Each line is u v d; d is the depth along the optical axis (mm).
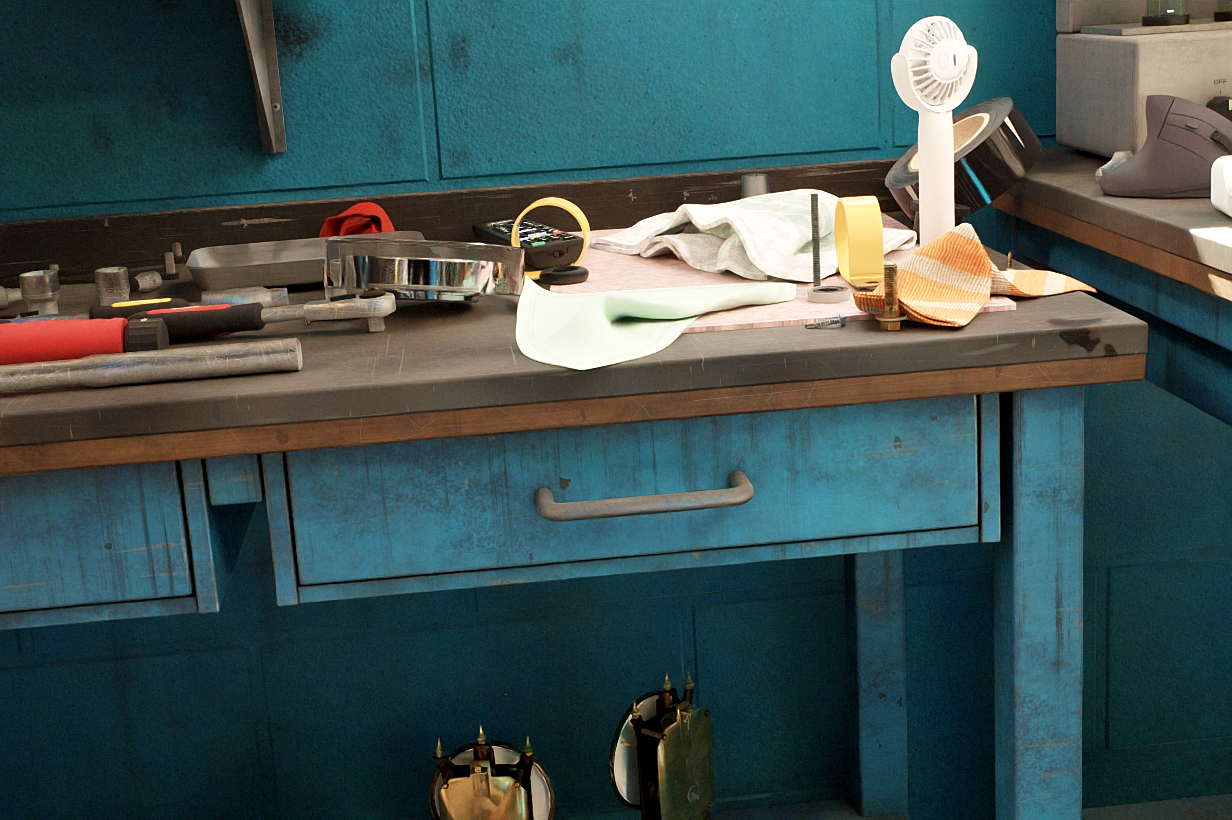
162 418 1082
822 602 1836
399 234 1546
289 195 1684
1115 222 1304
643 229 1542
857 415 1157
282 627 1783
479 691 1821
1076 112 1604
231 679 1790
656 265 1443
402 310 1334
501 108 1682
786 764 1876
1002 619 1234
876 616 1725
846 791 1889
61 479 1114
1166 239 1213
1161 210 1265
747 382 1114
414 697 1815
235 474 1127
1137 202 1311
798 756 1875
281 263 1422
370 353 1184
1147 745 1916
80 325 1165
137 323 1168
